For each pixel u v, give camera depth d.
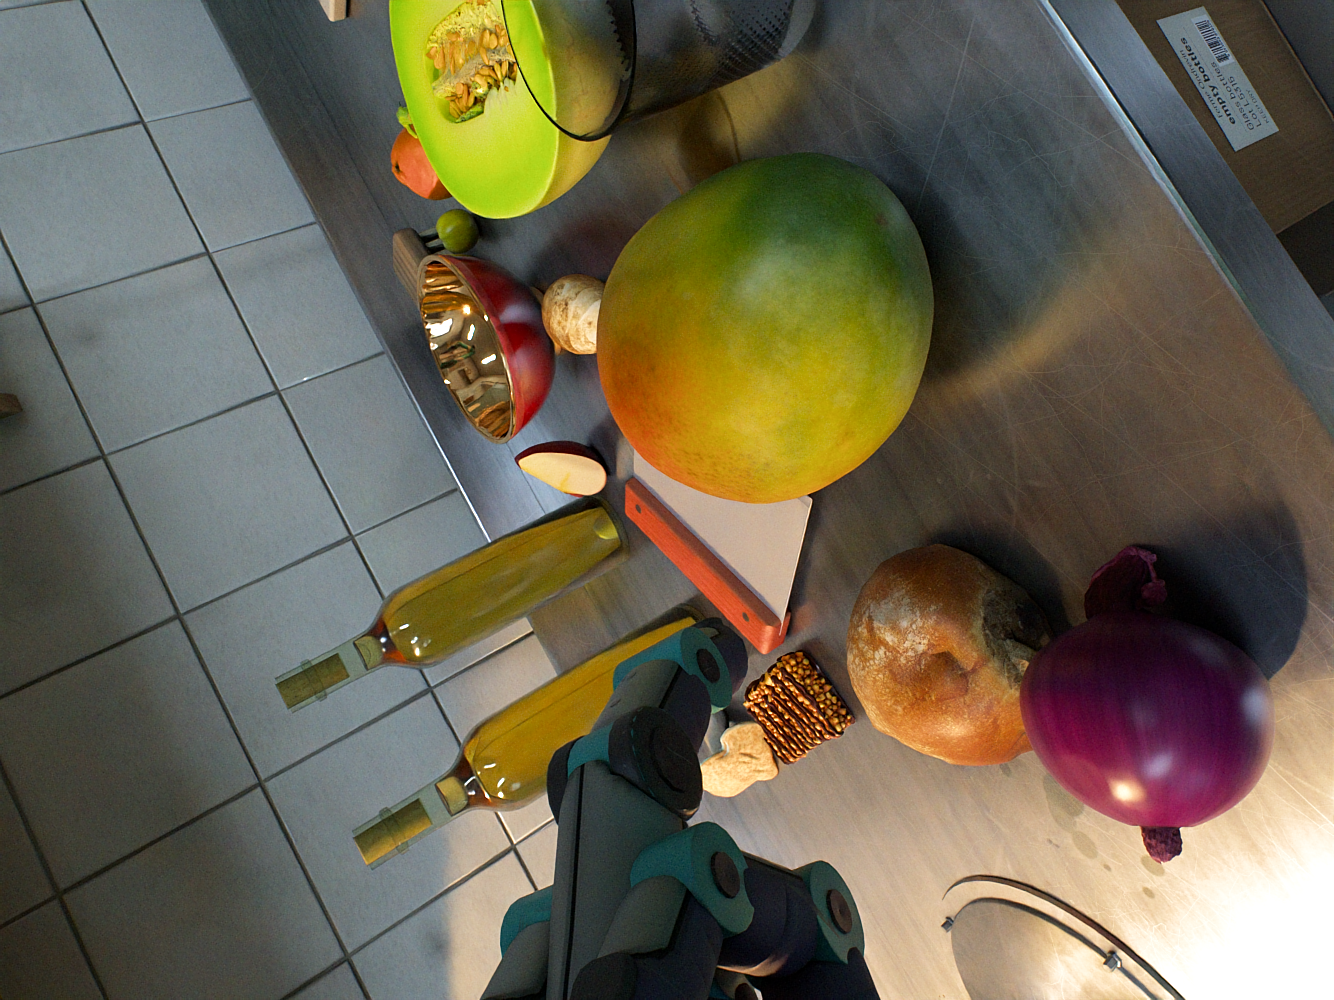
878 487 0.416
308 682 0.580
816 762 0.575
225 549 0.739
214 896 0.657
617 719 0.127
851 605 0.472
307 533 0.767
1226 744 0.254
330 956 0.671
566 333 0.527
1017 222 0.300
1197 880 0.350
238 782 0.688
